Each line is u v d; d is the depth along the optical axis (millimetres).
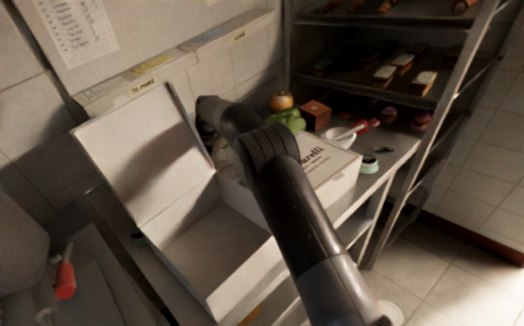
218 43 776
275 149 428
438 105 801
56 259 650
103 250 823
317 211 400
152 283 705
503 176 1182
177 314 633
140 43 745
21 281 482
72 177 827
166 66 714
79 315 661
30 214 803
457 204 1403
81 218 890
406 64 990
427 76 886
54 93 692
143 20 722
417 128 1075
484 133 1147
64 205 855
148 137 653
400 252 1529
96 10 648
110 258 795
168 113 670
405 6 883
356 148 883
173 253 755
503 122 1080
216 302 543
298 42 1149
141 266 750
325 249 377
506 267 1357
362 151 868
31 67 638
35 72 647
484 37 987
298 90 1308
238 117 510
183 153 704
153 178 674
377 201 1045
